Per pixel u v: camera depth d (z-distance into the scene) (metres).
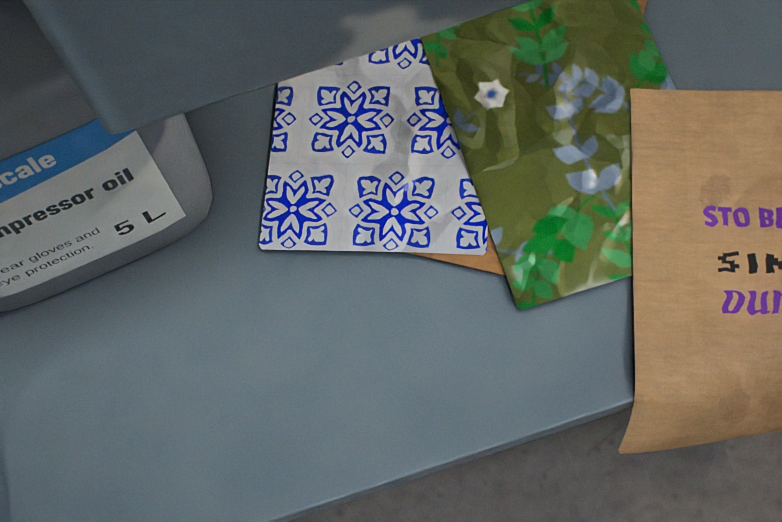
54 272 0.773
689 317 0.752
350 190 0.808
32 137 0.644
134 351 0.785
